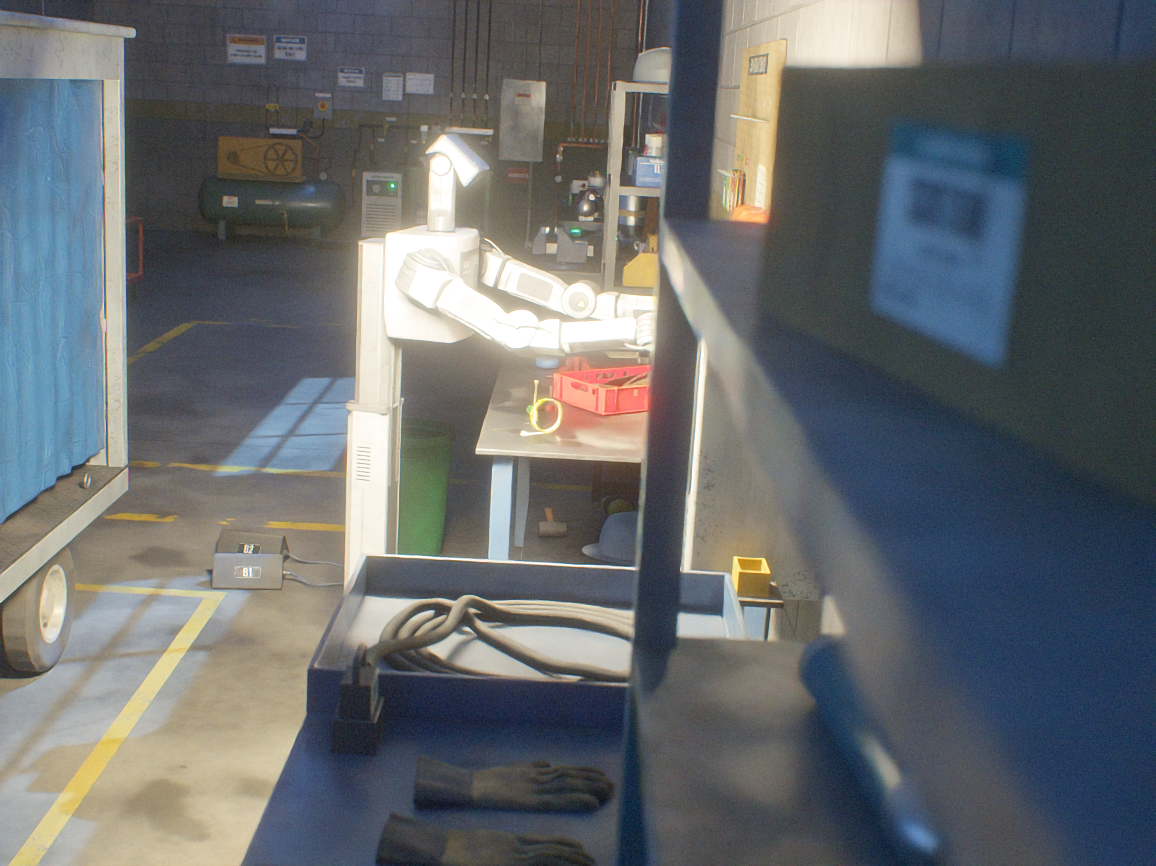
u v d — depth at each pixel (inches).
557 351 137.80
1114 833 8.70
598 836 75.22
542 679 87.63
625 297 157.95
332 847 72.65
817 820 40.87
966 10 84.63
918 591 12.89
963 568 13.61
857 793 42.61
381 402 155.89
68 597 179.56
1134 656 11.61
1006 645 11.70
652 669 50.97
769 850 39.09
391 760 82.33
